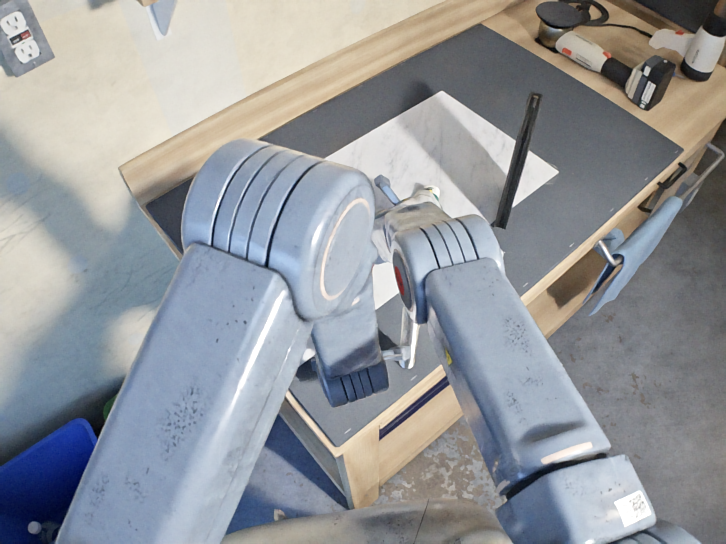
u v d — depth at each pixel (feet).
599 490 1.089
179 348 0.971
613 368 5.879
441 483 5.293
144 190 3.703
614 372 5.852
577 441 1.158
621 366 5.887
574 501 1.059
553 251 3.386
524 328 1.425
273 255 0.972
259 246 0.979
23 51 2.489
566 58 4.574
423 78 4.379
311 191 0.970
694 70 4.333
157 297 4.619
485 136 3.960
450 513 1.720
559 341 6.095
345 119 4.126
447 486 5.274
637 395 5.688
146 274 4.348
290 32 3.704
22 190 3.124
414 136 3.980
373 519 1.723
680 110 4.181
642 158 3.822
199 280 1.000
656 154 3.843
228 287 0.983
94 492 0.929
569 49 4.435
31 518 4.937
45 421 4.643
